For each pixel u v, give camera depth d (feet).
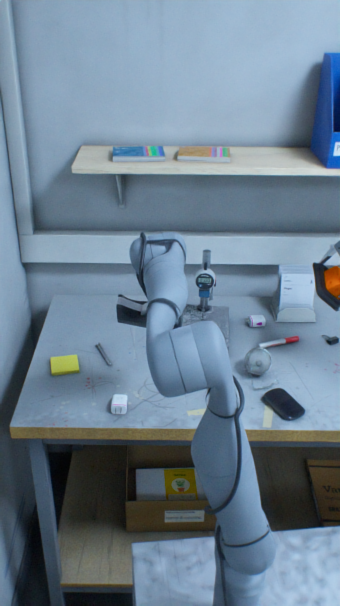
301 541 4.420
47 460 5.009
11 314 5.909
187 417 4.689
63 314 6.104
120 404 4.693
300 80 5.468
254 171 5.151
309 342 5.659
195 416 4.701
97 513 6.512
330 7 5.155
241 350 5.533
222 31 5.263
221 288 6.609
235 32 5.266
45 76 5.475
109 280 6.573
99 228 6.253
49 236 6.130
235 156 5.462
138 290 6.634
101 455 7.300
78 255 6.238
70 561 5.978
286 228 6.228
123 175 5.933
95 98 5.571
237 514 2.985
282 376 5.176
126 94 5.549
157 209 6.135
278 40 5.295
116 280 6.572
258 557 3.170
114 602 6.351
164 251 3.354
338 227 6.215
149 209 6.136
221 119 5.658
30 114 5.654
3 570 5.695
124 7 5.174
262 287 6.596
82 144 5.796
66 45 5.337
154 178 5.965
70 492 6.775
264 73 5.440
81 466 7.134
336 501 6.551
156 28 5.257
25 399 4.878
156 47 5.337
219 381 2.521
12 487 6.020
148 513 6.142
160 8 5.174
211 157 5.259
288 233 6.198
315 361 5.380
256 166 5.178
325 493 6.652
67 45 5.337
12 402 5.986
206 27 5.248
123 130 5.722
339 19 5.203
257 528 3.076
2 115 5.498
